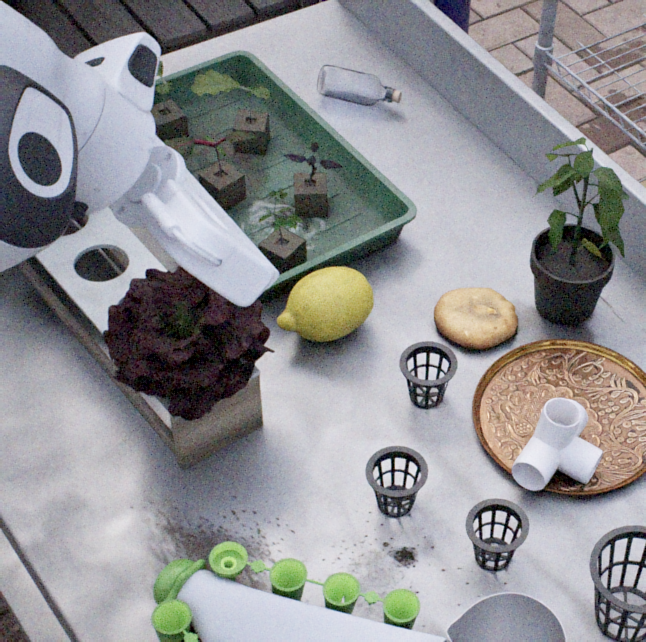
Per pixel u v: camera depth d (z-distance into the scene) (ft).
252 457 4.166
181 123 5.053
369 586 3.901
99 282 4.216
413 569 3.961
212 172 4.845
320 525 4.026
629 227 4.846
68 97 2.706
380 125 5.335
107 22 8.753
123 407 4.238
